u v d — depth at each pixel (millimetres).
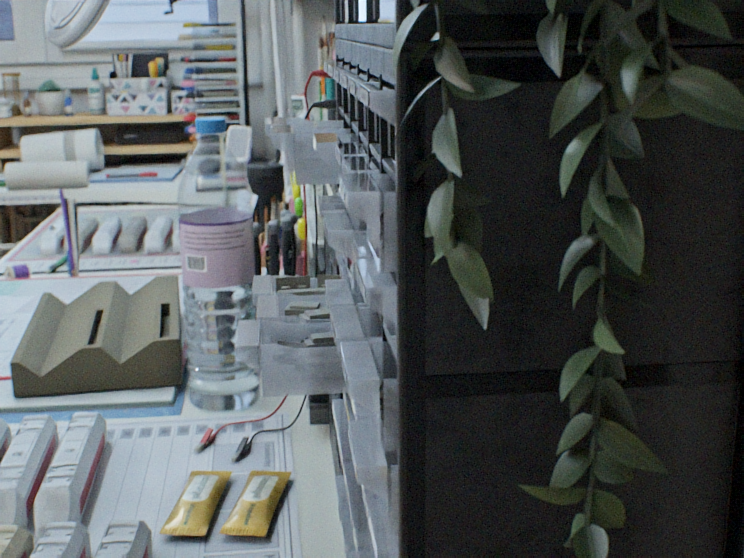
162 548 818
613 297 404
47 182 2485
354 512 599
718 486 431
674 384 415
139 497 908
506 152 384
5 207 2920
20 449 919
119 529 775
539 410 413
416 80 373
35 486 900
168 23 2879
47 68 2921
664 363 413
